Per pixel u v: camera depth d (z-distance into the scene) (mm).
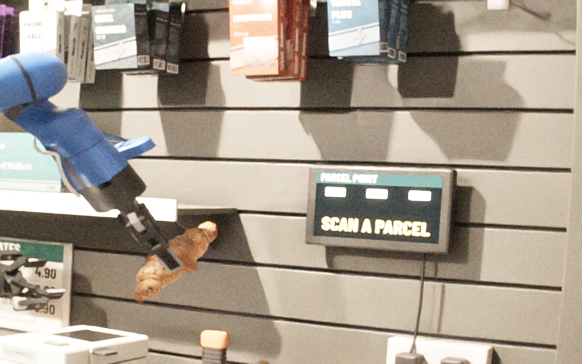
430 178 1302
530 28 1283
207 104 1523
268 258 1466
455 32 1333
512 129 1293
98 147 1103
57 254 1654
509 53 1309
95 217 1624
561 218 1260
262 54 1305
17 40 1614
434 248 1298
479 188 1314
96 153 1100
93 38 1559
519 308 1283
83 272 1634
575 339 891
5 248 1714
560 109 1272
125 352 1432
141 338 1465
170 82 1557
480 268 1311
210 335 1372
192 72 1538
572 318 893
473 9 1321
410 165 1375
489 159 1308
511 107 1295
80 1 1526
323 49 1429
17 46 1720
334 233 1367
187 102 1541
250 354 1478
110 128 1613
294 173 1448
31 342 1365
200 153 1527
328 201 1373
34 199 1468
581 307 889
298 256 1442
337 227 1365
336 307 1411
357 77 1403
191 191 1533
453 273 1329
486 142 1310
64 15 1513
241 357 1485
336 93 1418
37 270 1676
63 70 1069
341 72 1415
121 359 1424
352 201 1355
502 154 1300
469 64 1323
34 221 1689
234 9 1315
